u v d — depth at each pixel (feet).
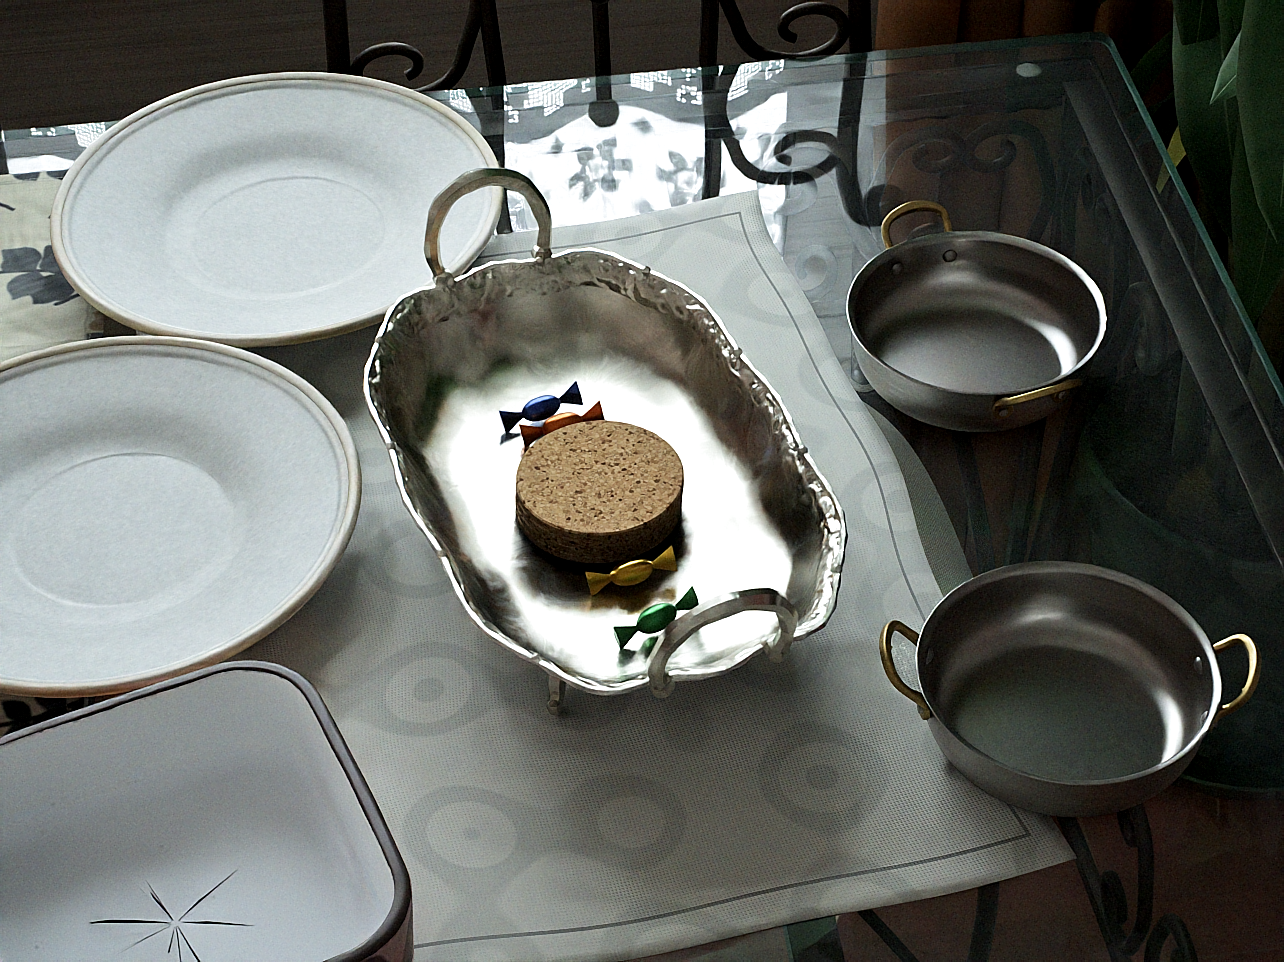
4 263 5.049
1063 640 4.196
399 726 4.099
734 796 3.973
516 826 3.938
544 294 4.629
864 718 4.089
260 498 4.404
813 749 4.042
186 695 3.898
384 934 3.518
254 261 4.956
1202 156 5.517
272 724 3.975
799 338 4.814
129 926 3.764
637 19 6.661
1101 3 5.854
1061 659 4.171
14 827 3.890
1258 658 3.907
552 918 3.801
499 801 3.976
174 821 3.914
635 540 4.201
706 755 4.038
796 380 4.722
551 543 4.221
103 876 3.836
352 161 5.178
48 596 4.265
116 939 3.747
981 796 3.959
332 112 5.252
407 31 6.594
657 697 3.835
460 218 4.958
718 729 4.078
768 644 3.872
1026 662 4.167
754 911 3.802
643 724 4.090
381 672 4.190
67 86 6.574
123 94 6.613
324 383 4.749
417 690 4.158
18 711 4.142
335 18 5.401
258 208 5.087
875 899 3.814
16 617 4.202
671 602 4.171
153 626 4.167
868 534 4.407
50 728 3.819
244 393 4.575
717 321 4.482
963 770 3.917
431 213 4.515
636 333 4.616
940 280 4.870
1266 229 5.314
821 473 4.528
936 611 4.065
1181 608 4.060
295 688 3.879
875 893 3.822
